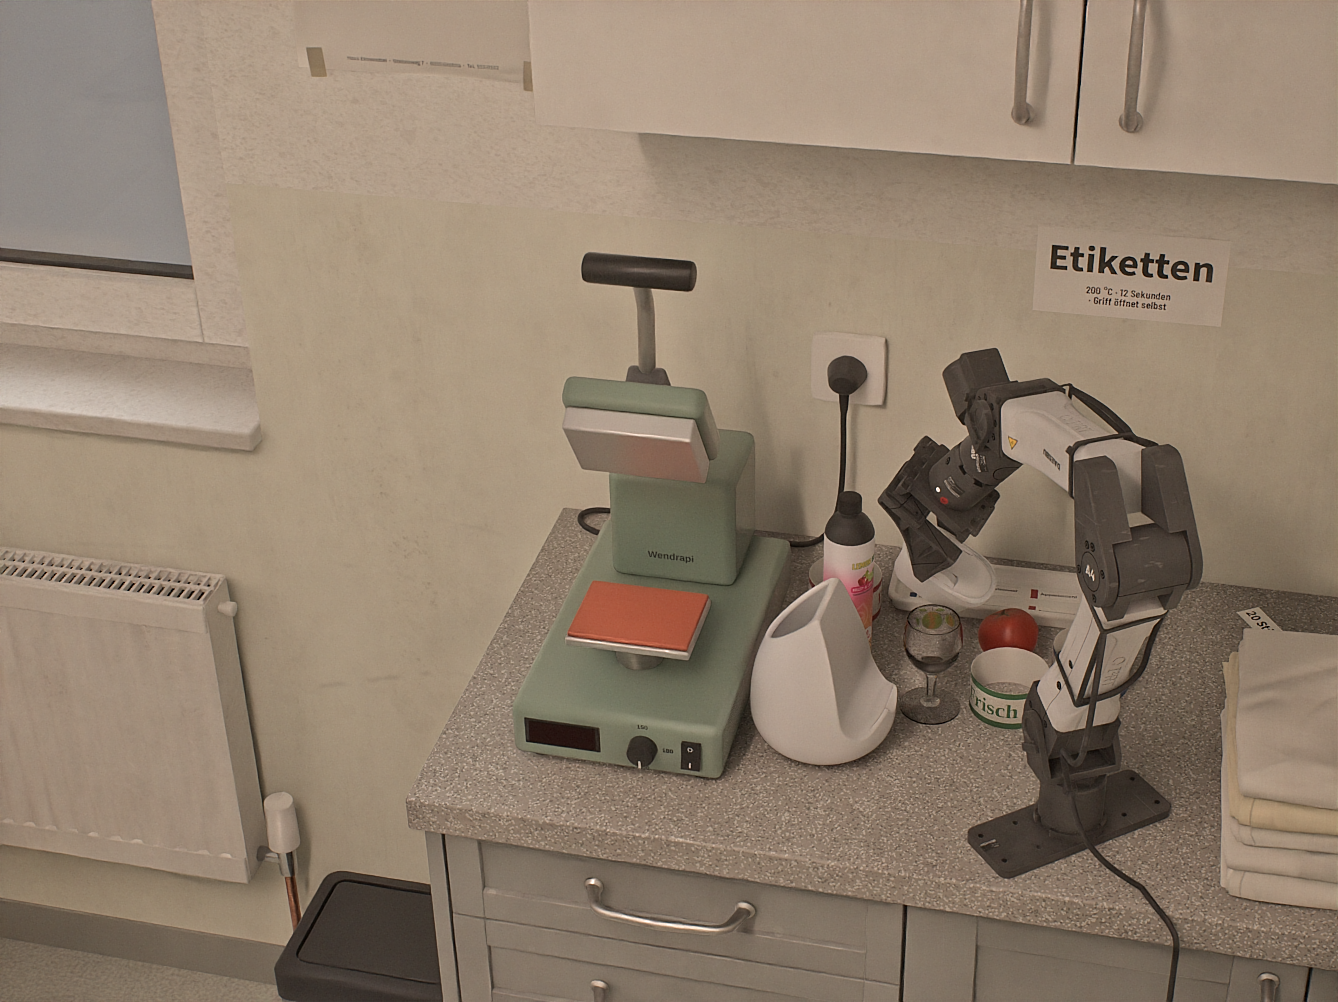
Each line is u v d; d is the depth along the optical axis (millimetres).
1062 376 2368
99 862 3173
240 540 2785
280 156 2474
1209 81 1823
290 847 2945
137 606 2752
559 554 2529
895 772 2172
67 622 2803
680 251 2407
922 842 2081
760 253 2383
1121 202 2247
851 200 2323
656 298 2446
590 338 2495
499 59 2341
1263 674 2049
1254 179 2198
